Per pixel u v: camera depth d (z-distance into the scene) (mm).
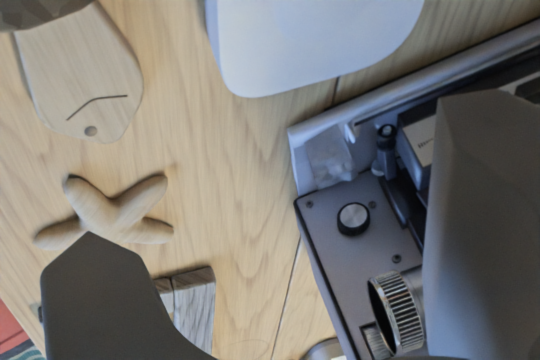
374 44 266
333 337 680
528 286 97
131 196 348
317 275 401
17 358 2191
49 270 129
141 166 335
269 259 473
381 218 372
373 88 325
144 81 282
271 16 238
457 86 335
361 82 320
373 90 324
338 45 261
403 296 294
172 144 326
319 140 335
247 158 353
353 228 365
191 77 287
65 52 245
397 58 311
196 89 295
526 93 294
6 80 262
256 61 257
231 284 495
